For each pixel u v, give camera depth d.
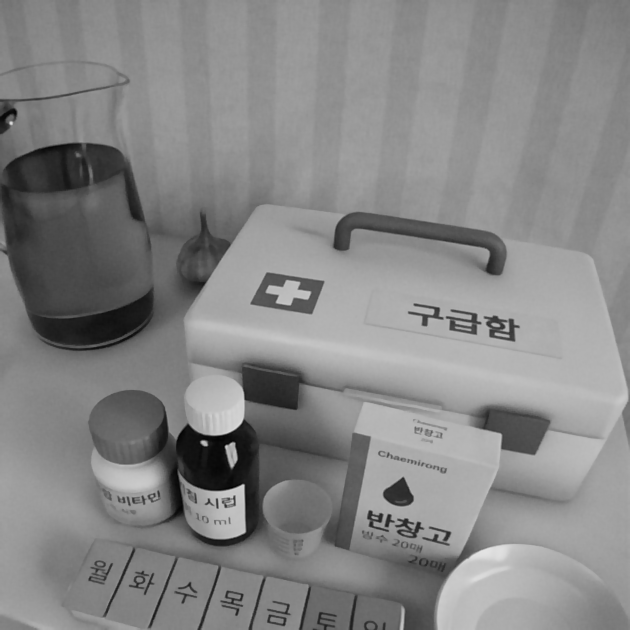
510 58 0.457
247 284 0.405
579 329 0.372
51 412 0.455
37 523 0.380
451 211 0.560
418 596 0.344
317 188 0.582
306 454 0.426
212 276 0.413
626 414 0.653
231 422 0.308
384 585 0.350
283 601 0.316
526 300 0.395
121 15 0.515
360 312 0.382
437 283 0.408
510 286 0.407
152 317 0.545
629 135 0.467
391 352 0.353
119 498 0.356
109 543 0.341
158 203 0.640
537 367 0.344
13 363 0.498
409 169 0.544
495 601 0.335
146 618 0.308
